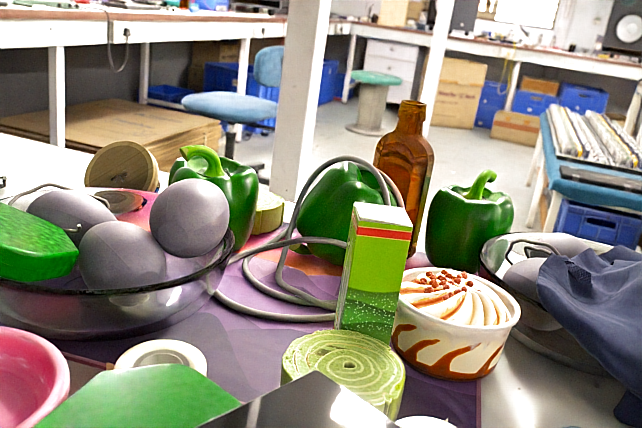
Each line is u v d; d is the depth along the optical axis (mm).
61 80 2373
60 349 406
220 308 486
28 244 391
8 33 2055
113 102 3785
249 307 493
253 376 407
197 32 3242
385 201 562
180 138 3264
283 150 1948
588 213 2426
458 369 425
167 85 4605
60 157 808
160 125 3383
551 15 7991
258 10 4413
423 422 354
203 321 464
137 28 2732
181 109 4240
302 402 314
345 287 430
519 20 8126
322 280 559
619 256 580
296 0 1797
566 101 5721
